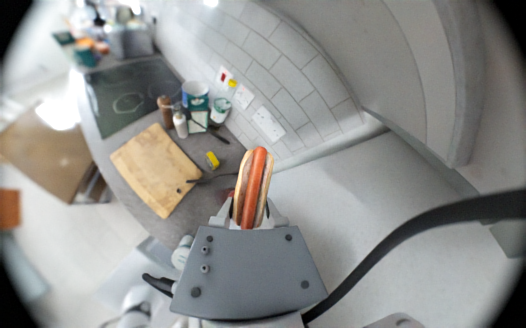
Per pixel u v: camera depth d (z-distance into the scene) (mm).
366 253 58
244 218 117
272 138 411
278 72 231
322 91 212
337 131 261
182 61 316
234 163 485
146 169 218
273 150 466
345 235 97
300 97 257
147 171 219
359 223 94
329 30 61
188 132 363
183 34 192
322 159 298
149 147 239
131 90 190
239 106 390
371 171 132
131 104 195
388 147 121
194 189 334
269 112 337
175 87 357
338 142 287
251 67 250
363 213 99
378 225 70
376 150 146
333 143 301
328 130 277
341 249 85
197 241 57
